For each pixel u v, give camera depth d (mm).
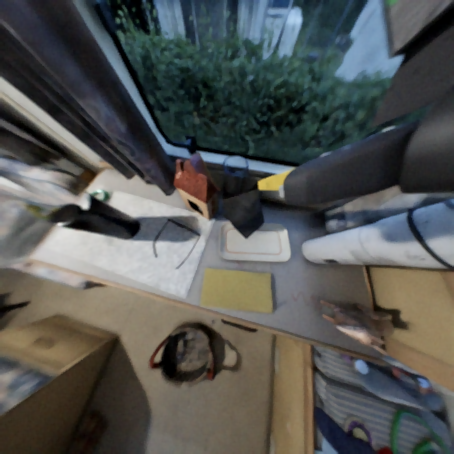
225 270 347
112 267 355
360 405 477
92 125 263
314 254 332
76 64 151
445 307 240
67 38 143
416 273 286
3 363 588
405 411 470
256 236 395
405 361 269
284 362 746
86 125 254
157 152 309
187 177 282
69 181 500
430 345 247
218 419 756
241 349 885
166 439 725
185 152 368
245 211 258
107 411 766
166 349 850
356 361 468
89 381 752
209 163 340
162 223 410
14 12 112
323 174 61
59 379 586
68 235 392
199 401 785
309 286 342
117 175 498
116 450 708
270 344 897
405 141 51
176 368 833
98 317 955
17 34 120
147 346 889
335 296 333
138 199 448
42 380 561
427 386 450
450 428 498
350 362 487
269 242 387
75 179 514
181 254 371
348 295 334
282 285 343
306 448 496
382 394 431
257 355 873
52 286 1038
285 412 650
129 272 350
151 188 473
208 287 330
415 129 50
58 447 654
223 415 762
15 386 523
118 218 319
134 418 756
